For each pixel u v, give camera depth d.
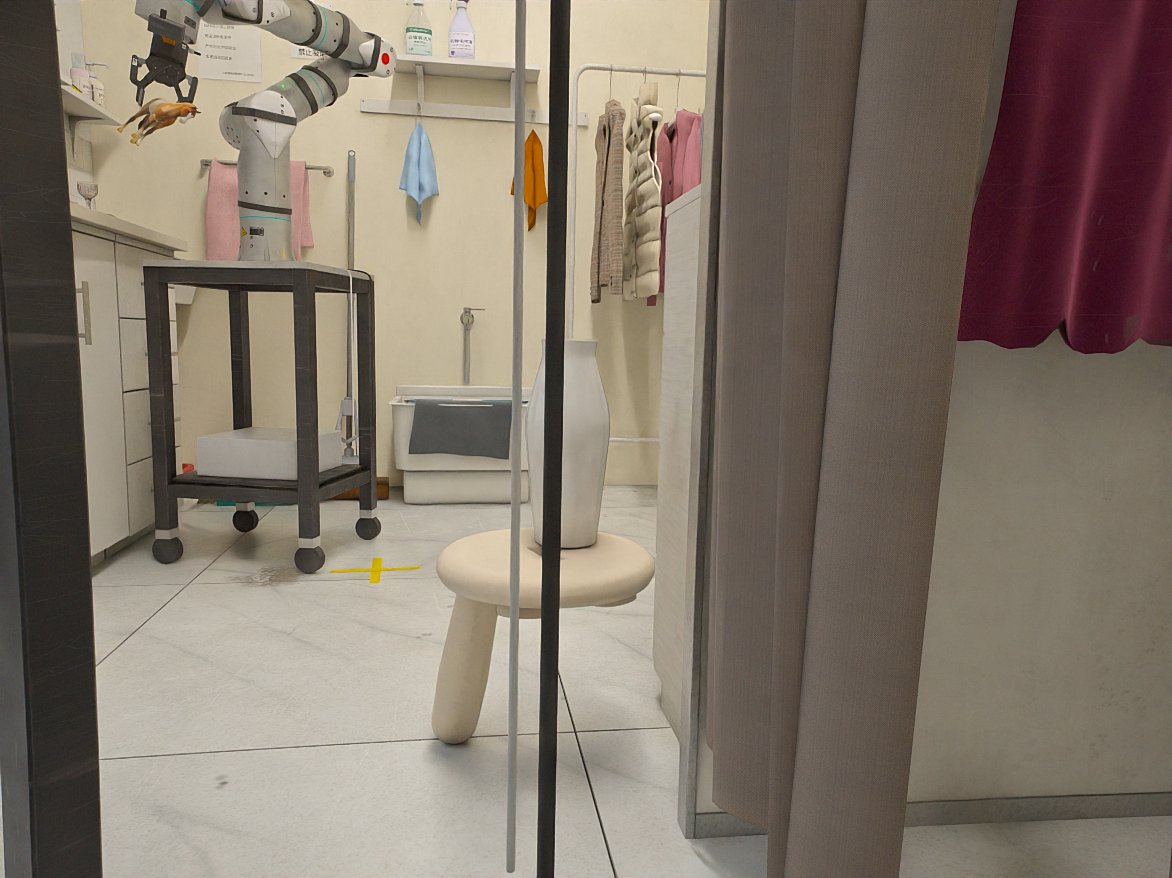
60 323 0.350
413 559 2.130
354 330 3.059
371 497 2.293
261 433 2.151
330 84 2.186
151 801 1.027
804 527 0.621
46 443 0.349
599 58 3.059
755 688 0.769
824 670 0.600
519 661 1.474
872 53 0.547
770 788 0.653
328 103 2.229
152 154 2.891
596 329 3.185
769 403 0.745
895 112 0.529
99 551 1.920
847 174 0.589
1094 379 0.965
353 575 1.980
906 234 0.532
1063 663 1.007
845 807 0.593
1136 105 0.792
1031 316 0.797
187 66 2.872
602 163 2.798
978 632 0.986
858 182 0.560
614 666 1.461
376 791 1.051
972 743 1.004
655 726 1.239
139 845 0.941
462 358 3.127
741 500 0.769
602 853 0.935
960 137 0.518
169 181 2.909
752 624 0.768
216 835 0.959
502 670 1.433
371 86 2.961
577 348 1.094
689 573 0.943
